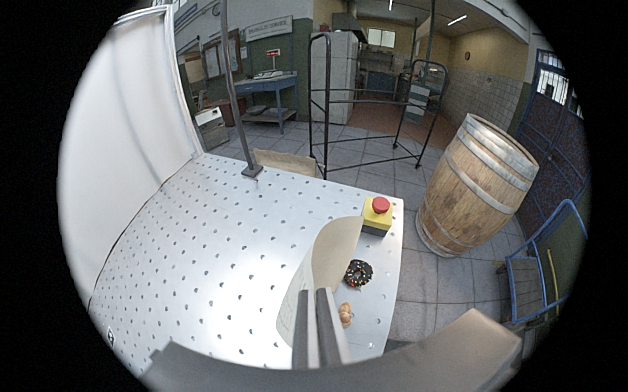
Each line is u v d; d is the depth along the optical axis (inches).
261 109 93.03
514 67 30.24
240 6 49.90
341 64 73.79
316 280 9.13
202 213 15.02
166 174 18.98
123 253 8.45
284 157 33.94
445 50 120.23
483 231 23.86
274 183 18.84
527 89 26.54
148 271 8.56
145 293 6.76
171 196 16.54
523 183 14.52
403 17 99.65
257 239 13.44
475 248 38.38
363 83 181.22
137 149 12.26
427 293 31.14
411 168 70.22
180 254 11.07
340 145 82.48
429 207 37.53
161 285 8.17
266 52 75.80
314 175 34.92
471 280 30.71
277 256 12.42
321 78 82.96
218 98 109.51
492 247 37.07
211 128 74.84
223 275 10.58
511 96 42.98
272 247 12.99
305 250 12.96
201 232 13.28
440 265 36.44
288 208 16.19
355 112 126.30
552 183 19.68
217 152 78.82
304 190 18.10
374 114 125.97
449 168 29.68
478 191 22.43
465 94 103.72
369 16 122.48
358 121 110.16
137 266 8.33
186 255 11.16
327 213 15.86
